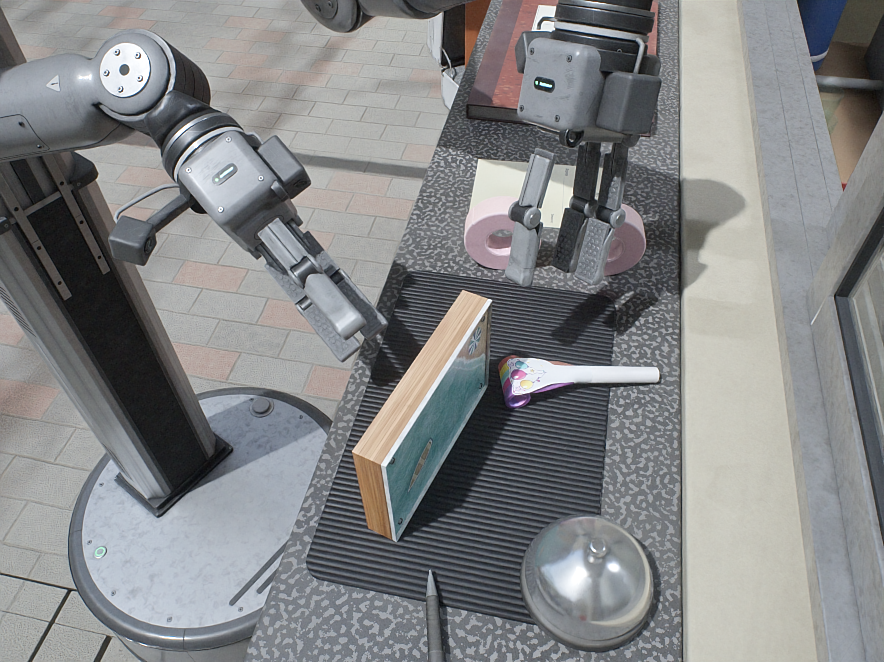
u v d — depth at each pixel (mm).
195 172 486
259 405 1440
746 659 437
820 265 634
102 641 1404
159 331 1111
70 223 896
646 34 460
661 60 929
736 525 494
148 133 544
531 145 809
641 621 444
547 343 611
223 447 1367
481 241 651
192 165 487
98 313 993
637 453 543
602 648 437
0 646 1401
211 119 508
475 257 667
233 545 1255
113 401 1090
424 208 739
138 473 1231
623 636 438
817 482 494
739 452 532
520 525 501
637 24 445
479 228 640
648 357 604
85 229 913
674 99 867
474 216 642
